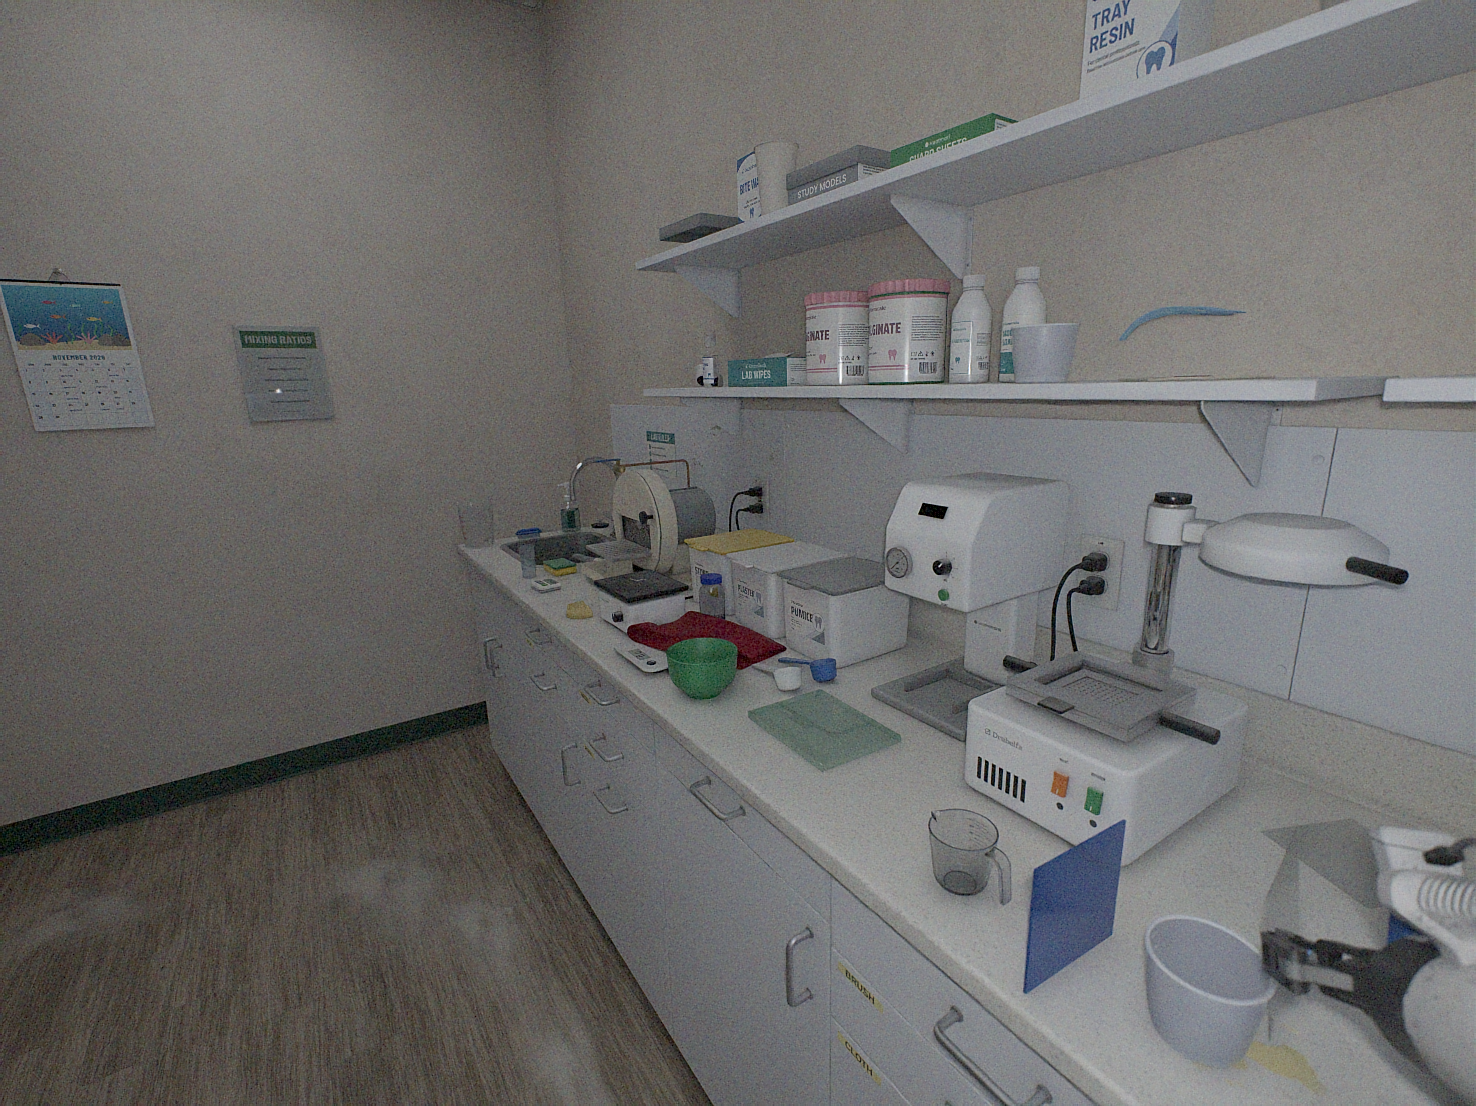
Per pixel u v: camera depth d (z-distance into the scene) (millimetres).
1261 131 862
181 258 2222
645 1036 1571
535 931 1882
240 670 2522
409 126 2493
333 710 2718
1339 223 815
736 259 1683
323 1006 1670
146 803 2440
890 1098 830
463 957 1802
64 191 2052
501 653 2251
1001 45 1127
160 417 2267
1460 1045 332
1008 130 884
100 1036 1607
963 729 1040
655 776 1298
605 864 1655
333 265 2446
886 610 1348
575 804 1793
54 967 1806
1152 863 773
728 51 1721
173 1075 1510
